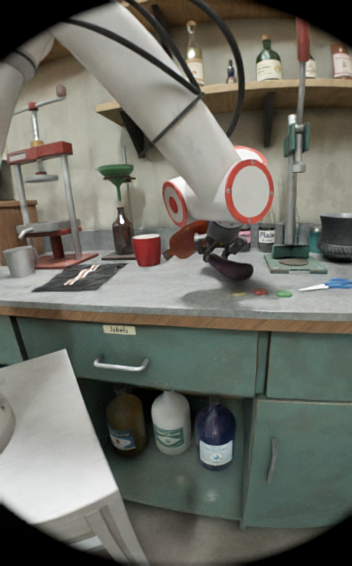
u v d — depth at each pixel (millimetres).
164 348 519
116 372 569
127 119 789
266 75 671
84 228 1107
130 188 1008
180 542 698
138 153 920
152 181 981
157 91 237
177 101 246
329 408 481
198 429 836
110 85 239
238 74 216
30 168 1071
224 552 653
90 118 950
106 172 804
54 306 518
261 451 555
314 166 843
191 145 272
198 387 532
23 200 855
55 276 691
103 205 1055
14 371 396
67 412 311
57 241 893
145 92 237
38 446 260
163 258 869
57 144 744
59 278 682
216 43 777
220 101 734
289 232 709
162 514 797
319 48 709
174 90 241
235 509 722
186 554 655
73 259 885
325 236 684
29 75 305
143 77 228
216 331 481
